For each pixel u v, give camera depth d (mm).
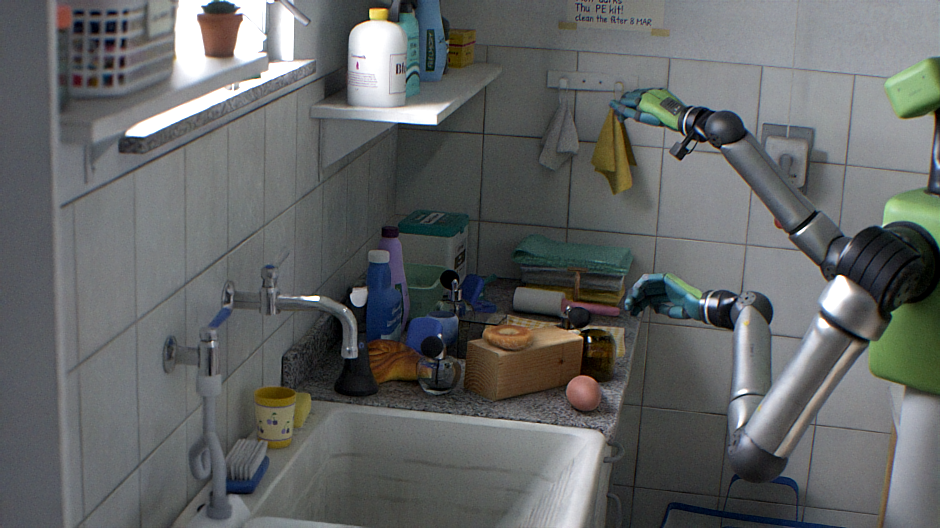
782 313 3541
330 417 2794
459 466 2796
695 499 3758
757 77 3362
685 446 3717
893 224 2356
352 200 3246
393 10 2882
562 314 3062
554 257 3427
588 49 3441
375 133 2901
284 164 2714
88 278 1921
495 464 2777
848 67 3307
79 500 1981
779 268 3505
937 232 2308
